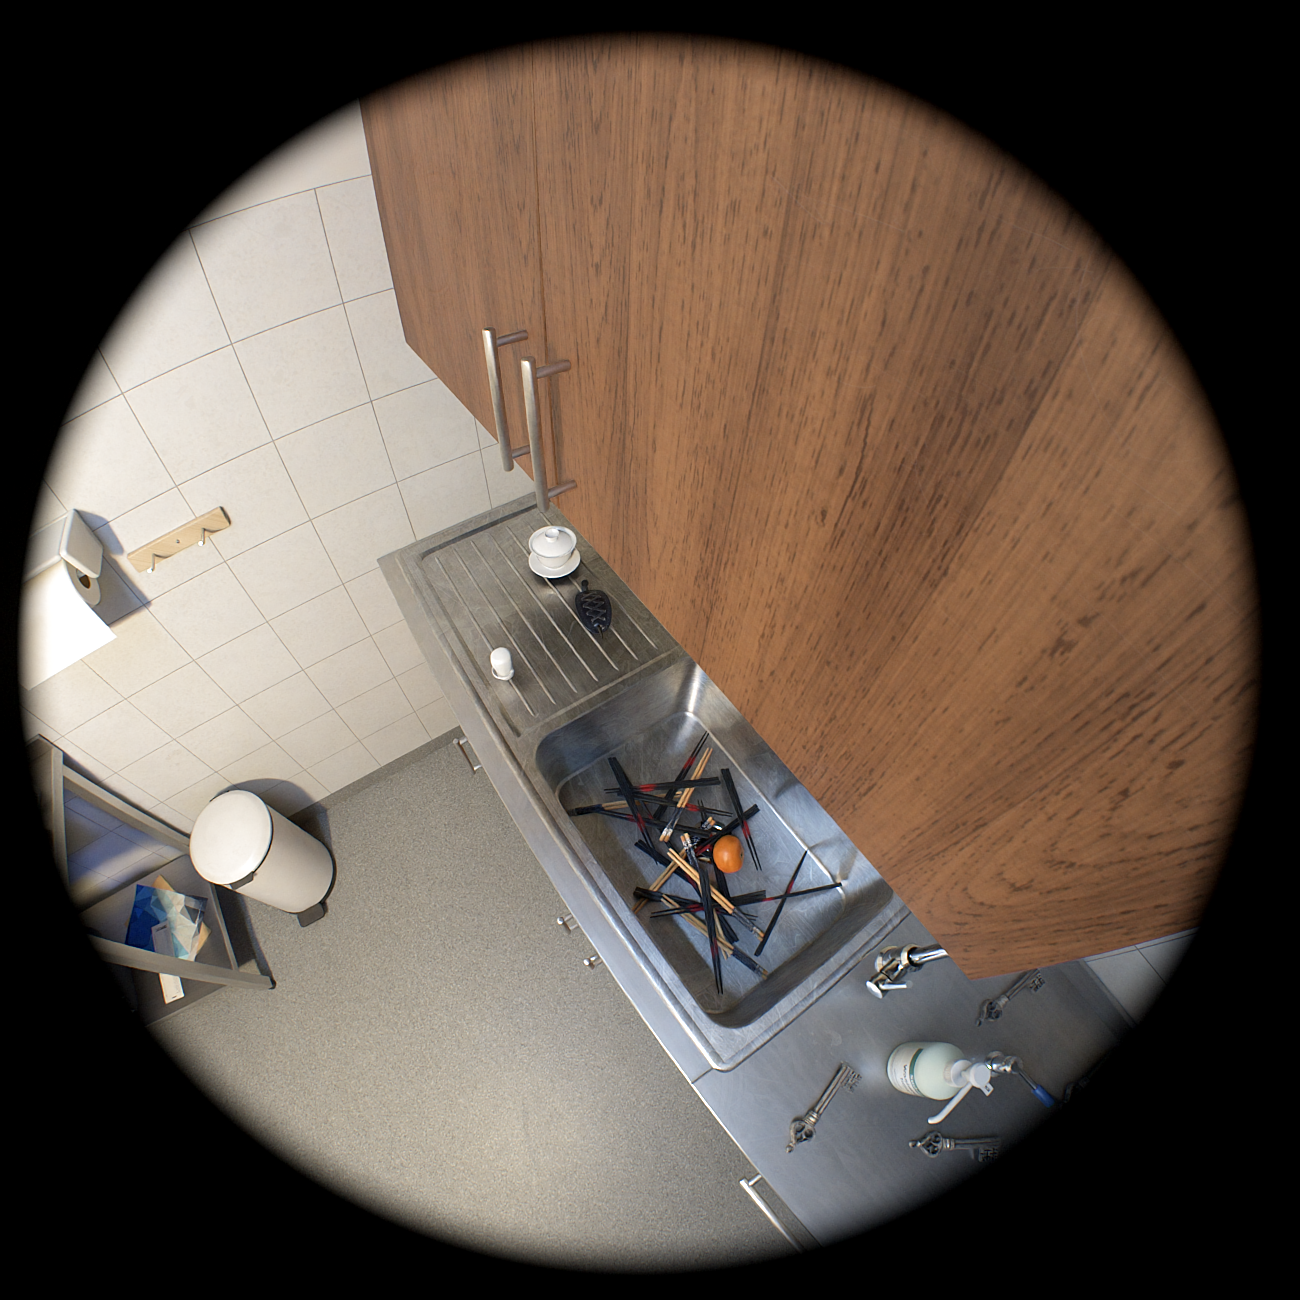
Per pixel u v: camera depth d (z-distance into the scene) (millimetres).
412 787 1801
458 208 452
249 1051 1239
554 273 375
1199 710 146
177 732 1124
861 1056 659
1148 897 186
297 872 1380
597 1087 1296
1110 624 168
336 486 1004
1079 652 184
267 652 1163
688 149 217
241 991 1342
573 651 1064
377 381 905
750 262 230
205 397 723
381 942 1493
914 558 240
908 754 302
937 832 306
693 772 1121
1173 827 168
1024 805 239
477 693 993
